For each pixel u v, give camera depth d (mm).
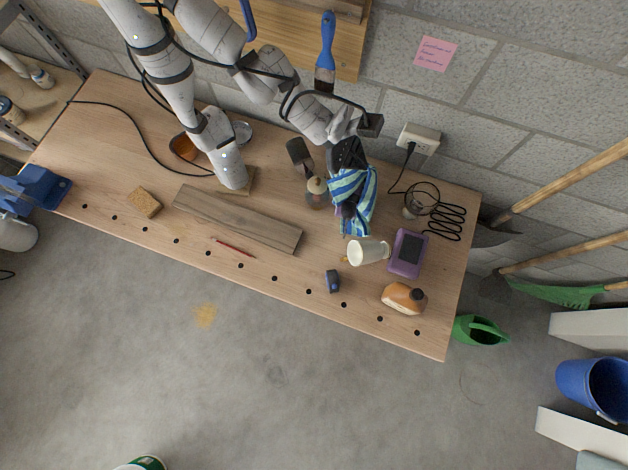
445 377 1726
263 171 1126
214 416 1665
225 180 1026
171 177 1117
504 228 1279
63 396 1692
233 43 529
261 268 1018
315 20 696
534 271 1552
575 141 778
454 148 955
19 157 1628
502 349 1771
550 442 1633
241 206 1065
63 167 1128
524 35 600
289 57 821
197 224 1064
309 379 1721
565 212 1044
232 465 1598
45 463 1598
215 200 1071
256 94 574
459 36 646
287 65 566
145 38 552
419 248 983
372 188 845
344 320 970
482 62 678
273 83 573
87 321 1811
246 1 653
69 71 1363
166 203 1087
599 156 721
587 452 1297
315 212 1078
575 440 1407
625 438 1211
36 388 1703
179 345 1772
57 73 1359
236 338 1785
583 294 1444
